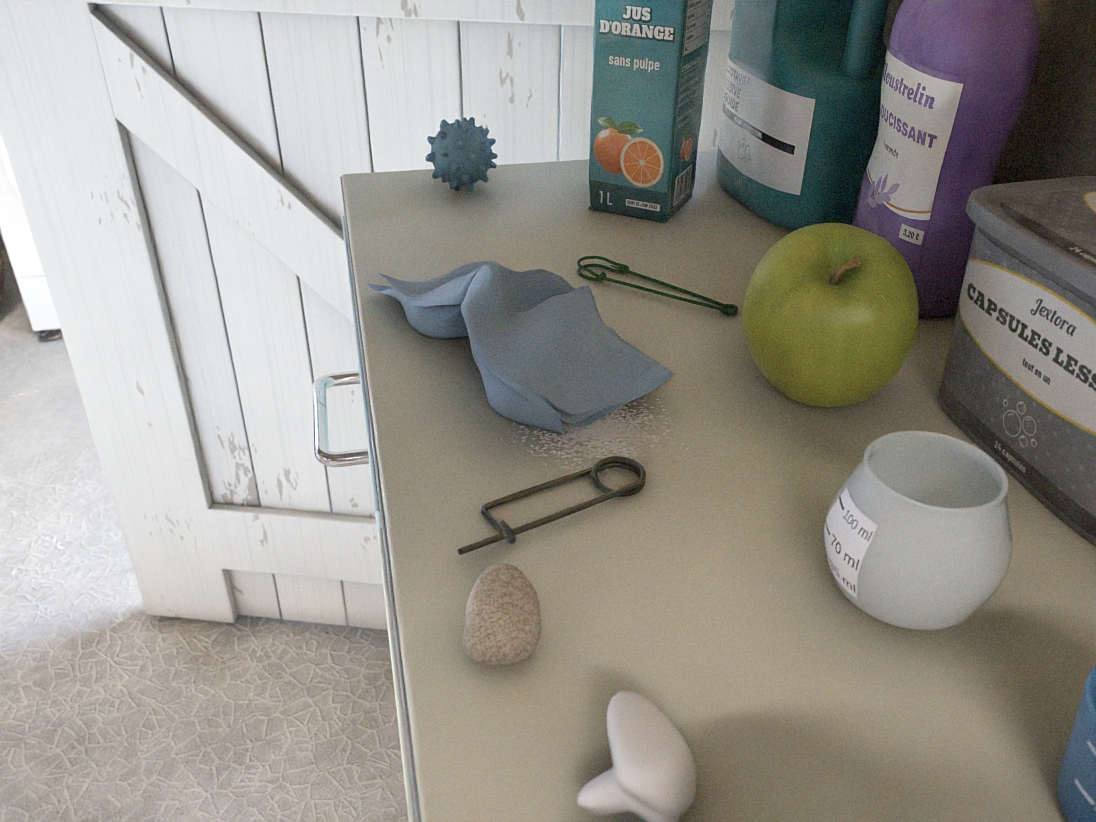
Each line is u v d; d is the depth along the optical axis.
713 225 0.769
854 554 0.387
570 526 0.456
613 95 0.736
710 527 0.457
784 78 0.713
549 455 0.504
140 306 1.279
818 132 0.707
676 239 0.744
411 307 0.608
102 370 1.344
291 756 1.389
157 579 1.557
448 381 0.565
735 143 0.795
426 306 0.601
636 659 0.388
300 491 1.442
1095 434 0.434
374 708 1.460
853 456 0.507
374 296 0.657
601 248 0.729
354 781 1.355
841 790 0.339
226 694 1.481
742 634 0.400
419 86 1.092
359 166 1.153
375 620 1.571
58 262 1.259
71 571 1.705
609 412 0.537
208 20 1.084
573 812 0.330
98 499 1.874
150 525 1.493
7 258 2.790
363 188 0.829
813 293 0.493
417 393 0.554
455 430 0.523
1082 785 0.317
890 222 0.626
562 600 0.415
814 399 0.528
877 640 0.398
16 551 1.748
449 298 0.573
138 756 1.388
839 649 0.394
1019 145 0.662
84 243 1.238
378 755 1.391
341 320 1.272
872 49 0.680
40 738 1.413
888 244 0.508
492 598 0.373
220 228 1.222
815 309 0.491
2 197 2.215
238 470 1.436
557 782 0.340
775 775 0.344
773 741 0.356
